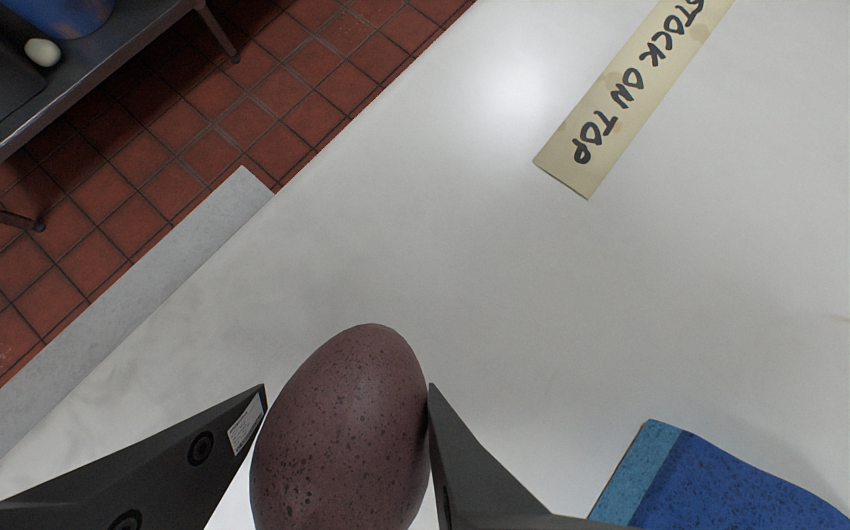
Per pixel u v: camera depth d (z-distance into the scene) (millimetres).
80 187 1104
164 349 156
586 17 193
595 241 164
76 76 890
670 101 180
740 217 165
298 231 167
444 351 154
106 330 175
